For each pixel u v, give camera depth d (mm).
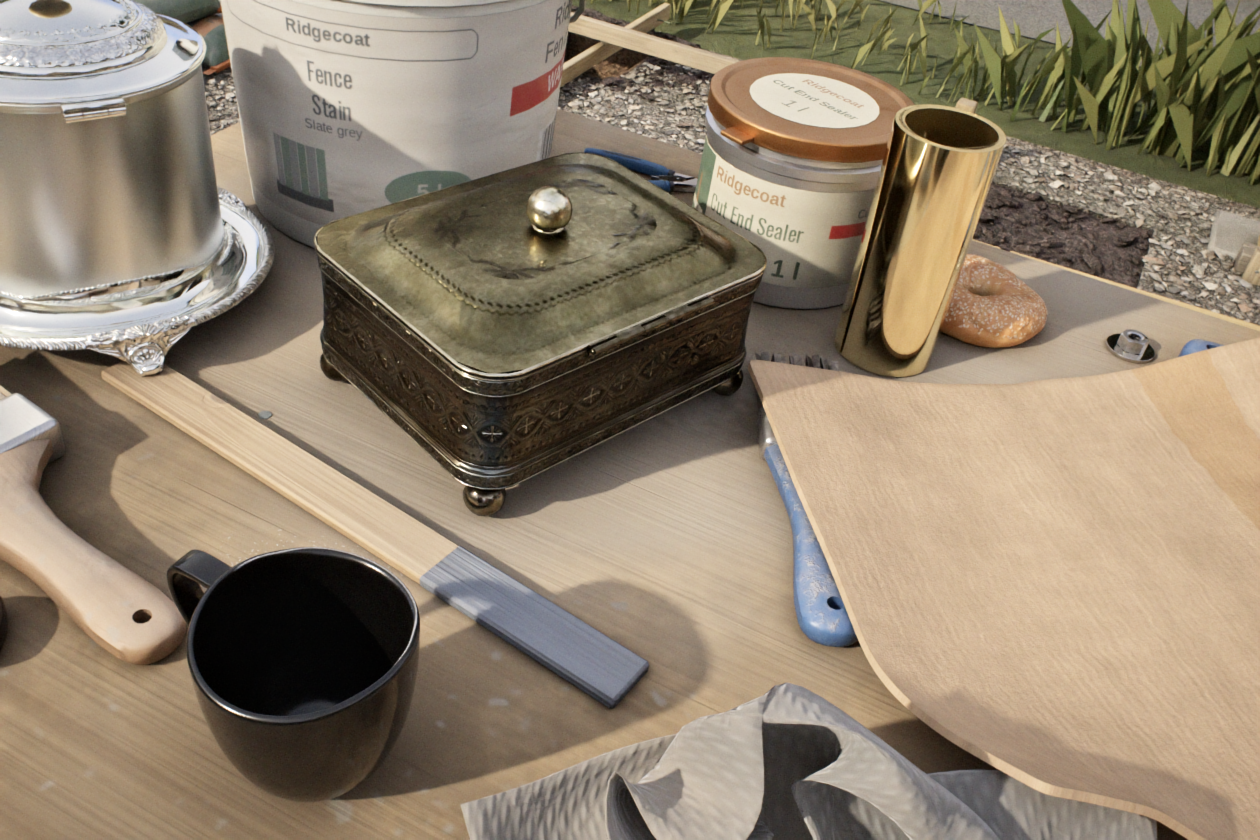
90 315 624
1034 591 568
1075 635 547
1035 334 752
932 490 615
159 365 623
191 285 655
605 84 3029
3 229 595
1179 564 592
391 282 562
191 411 605
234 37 697
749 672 514
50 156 572
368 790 449
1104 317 791
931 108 657
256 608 441
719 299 597
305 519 560
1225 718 513
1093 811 422
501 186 627
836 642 523
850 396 655
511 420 536
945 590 557
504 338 531
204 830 429
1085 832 416
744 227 732
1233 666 541
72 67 567
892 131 630
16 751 446
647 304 572
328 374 635
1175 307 812
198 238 650
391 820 440
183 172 622
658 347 586
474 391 522
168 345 628
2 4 581
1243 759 494
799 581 542
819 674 518
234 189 804
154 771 445
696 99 3010
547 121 760
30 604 502
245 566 426
